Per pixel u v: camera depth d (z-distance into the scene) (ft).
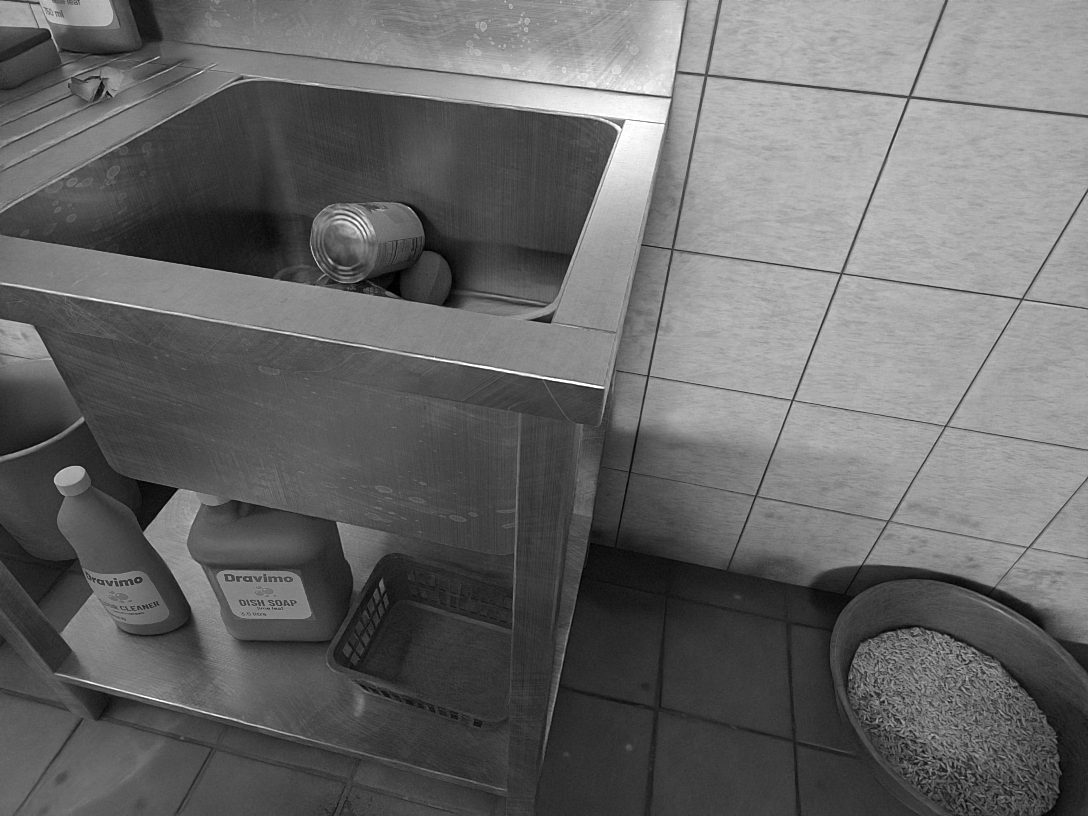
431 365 1.231
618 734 3.264
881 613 3.517
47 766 3.059
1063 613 3.602
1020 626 3.332
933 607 3.515
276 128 2.438
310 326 1.273
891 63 2.183
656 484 3.645
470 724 2.761
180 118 2.081
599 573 3.939
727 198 2.576
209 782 3.038
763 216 2.590
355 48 2.461
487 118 2.254
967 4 2.044
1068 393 2.786
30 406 3.896
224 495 1.922
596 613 3.744
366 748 2.728
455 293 2.714
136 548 2.729
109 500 2.613
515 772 2.491
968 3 2.042
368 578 2.990
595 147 2.232
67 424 4.043
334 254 2.224
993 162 2.302
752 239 2.658
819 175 2.451
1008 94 2.168
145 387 1.689
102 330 1.363
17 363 3.745
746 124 2.394
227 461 1.814
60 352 1.676
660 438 3.428
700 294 2.861
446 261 2.598
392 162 2.429
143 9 2.538
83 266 1.395
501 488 1.648
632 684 3.451
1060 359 2.700
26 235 1.646
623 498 3.777
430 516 1.775
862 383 2.967
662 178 2.581
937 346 2.778
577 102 2.266
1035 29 2.047
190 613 3.114
